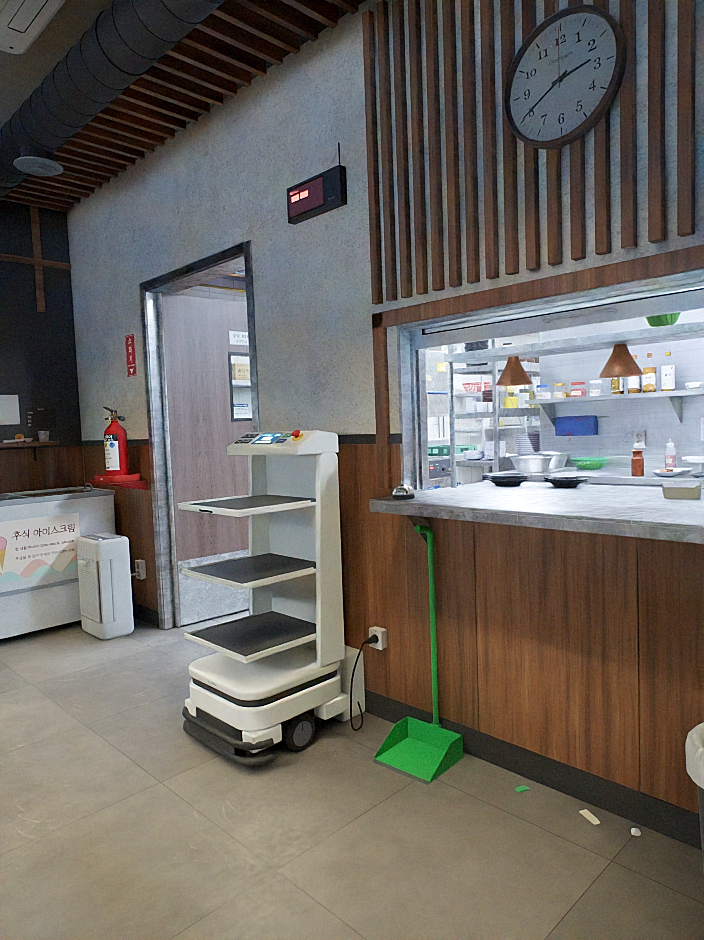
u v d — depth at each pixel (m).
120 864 1.836
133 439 4.098
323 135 2.678
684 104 1.675
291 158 2.832
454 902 1.643
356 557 2.721
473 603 2.306
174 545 3.974
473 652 2.321
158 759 2.413
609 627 1.952
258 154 2.995
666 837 1.865
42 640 3.873
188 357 4.000
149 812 2.080
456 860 1.798
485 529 2.246
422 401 2.562
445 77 2.193
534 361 5.218
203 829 1.980
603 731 1.990
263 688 2.291
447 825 1.955
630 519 1.688
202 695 2.456
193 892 1.713
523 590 2.155
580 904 1.621
